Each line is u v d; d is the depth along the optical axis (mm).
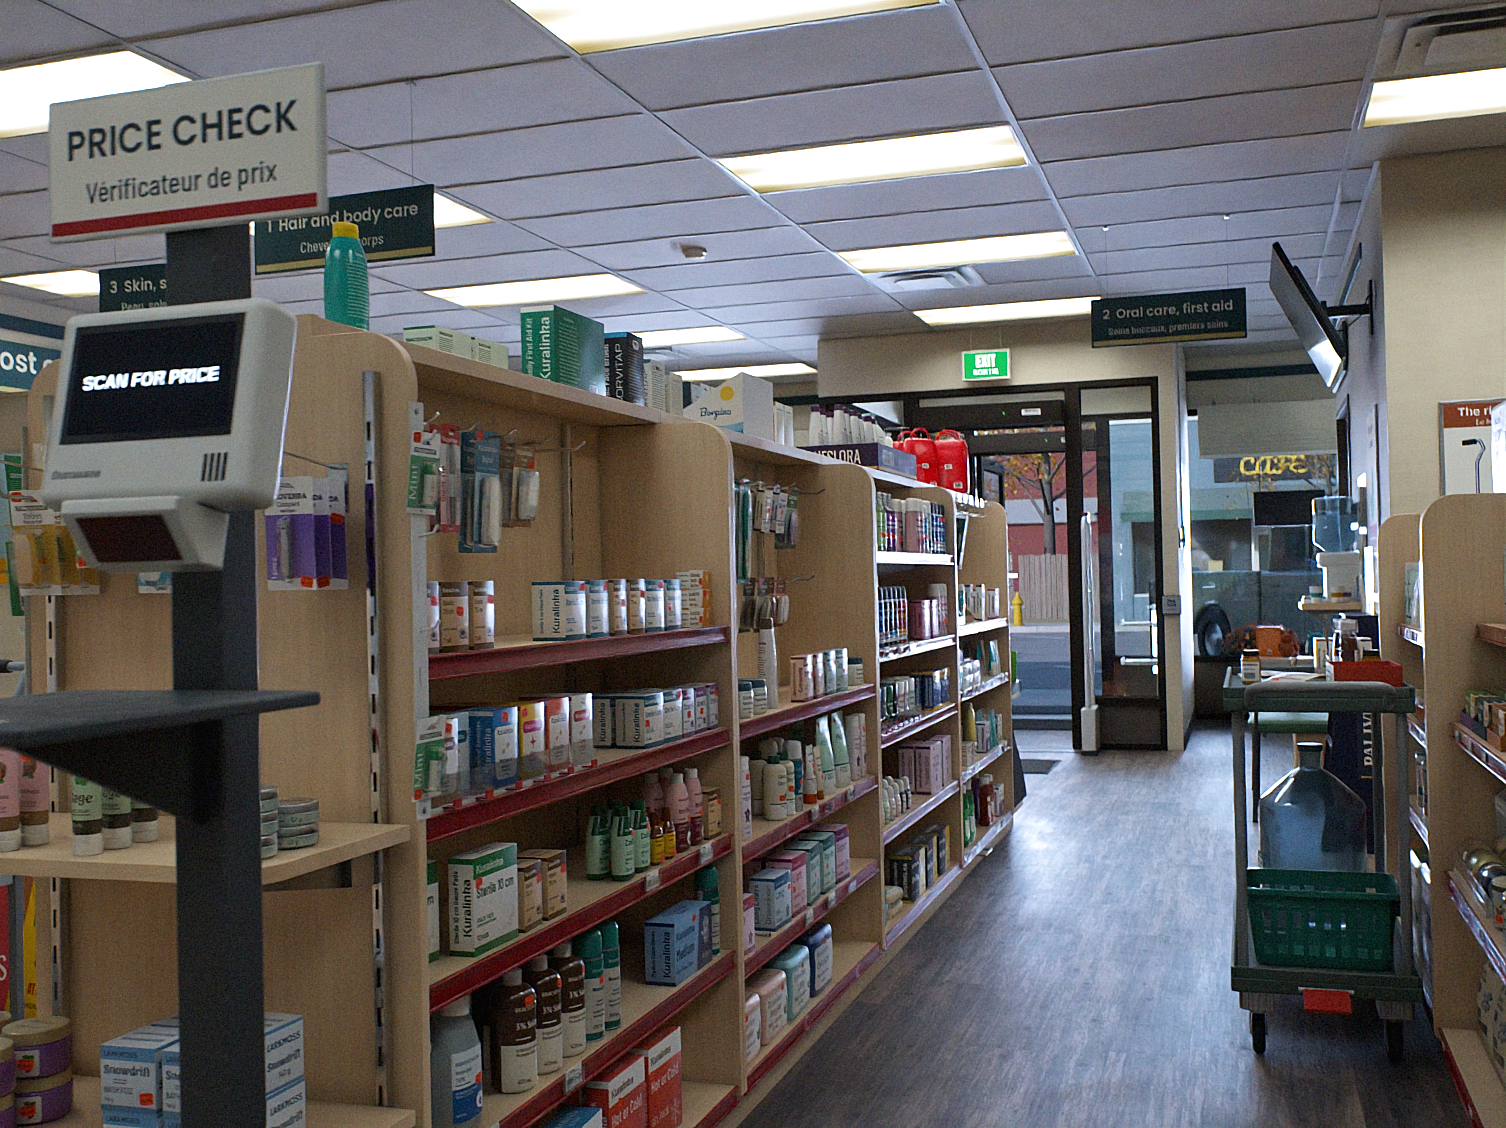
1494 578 3287
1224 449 11448
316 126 1168
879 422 11806
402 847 1909
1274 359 11486
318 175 1167
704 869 3015
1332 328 6411
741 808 3201
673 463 3112
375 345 1926
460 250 7467
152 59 4687
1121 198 6722
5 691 7333
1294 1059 3517
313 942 1950
